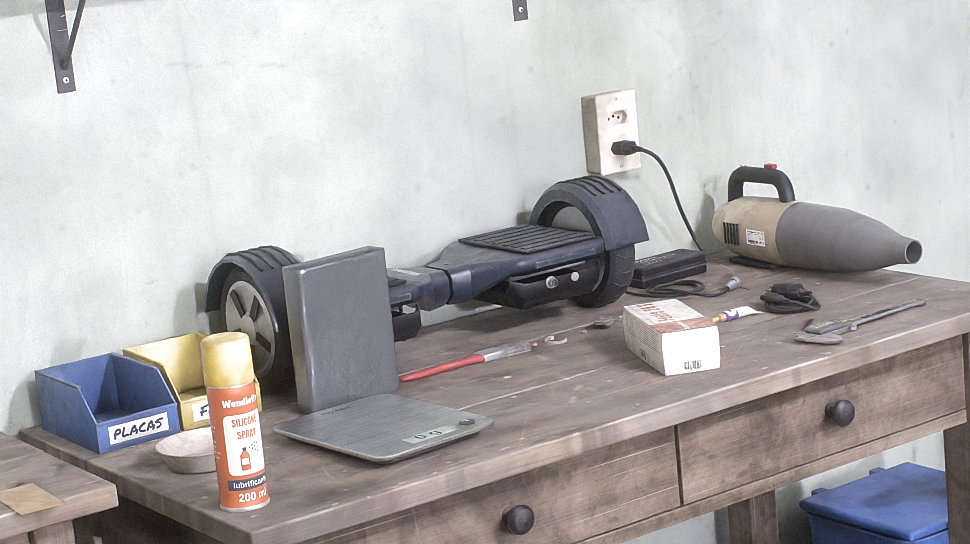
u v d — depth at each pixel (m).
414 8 2.771
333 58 2.705
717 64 3.105
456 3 2.811
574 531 2.324
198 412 2.419
